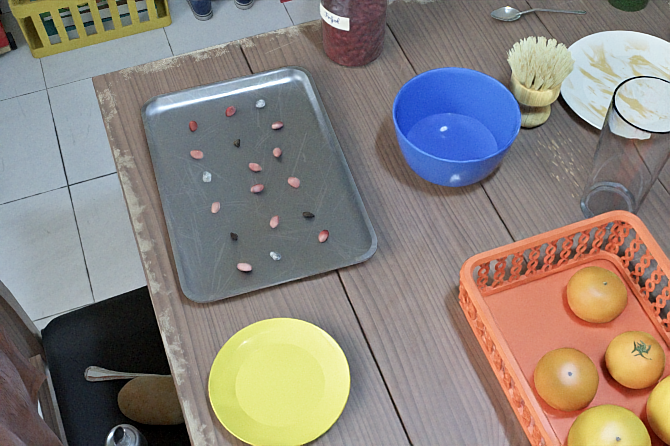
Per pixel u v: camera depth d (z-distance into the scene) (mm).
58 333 1204
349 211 963
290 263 923
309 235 944
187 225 954
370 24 1042
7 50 2163
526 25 1144
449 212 965
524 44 984
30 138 2026
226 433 816
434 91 1002
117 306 1229
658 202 971
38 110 2078
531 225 954
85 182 1947
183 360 861
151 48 2201
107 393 1148
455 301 898
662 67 1084
